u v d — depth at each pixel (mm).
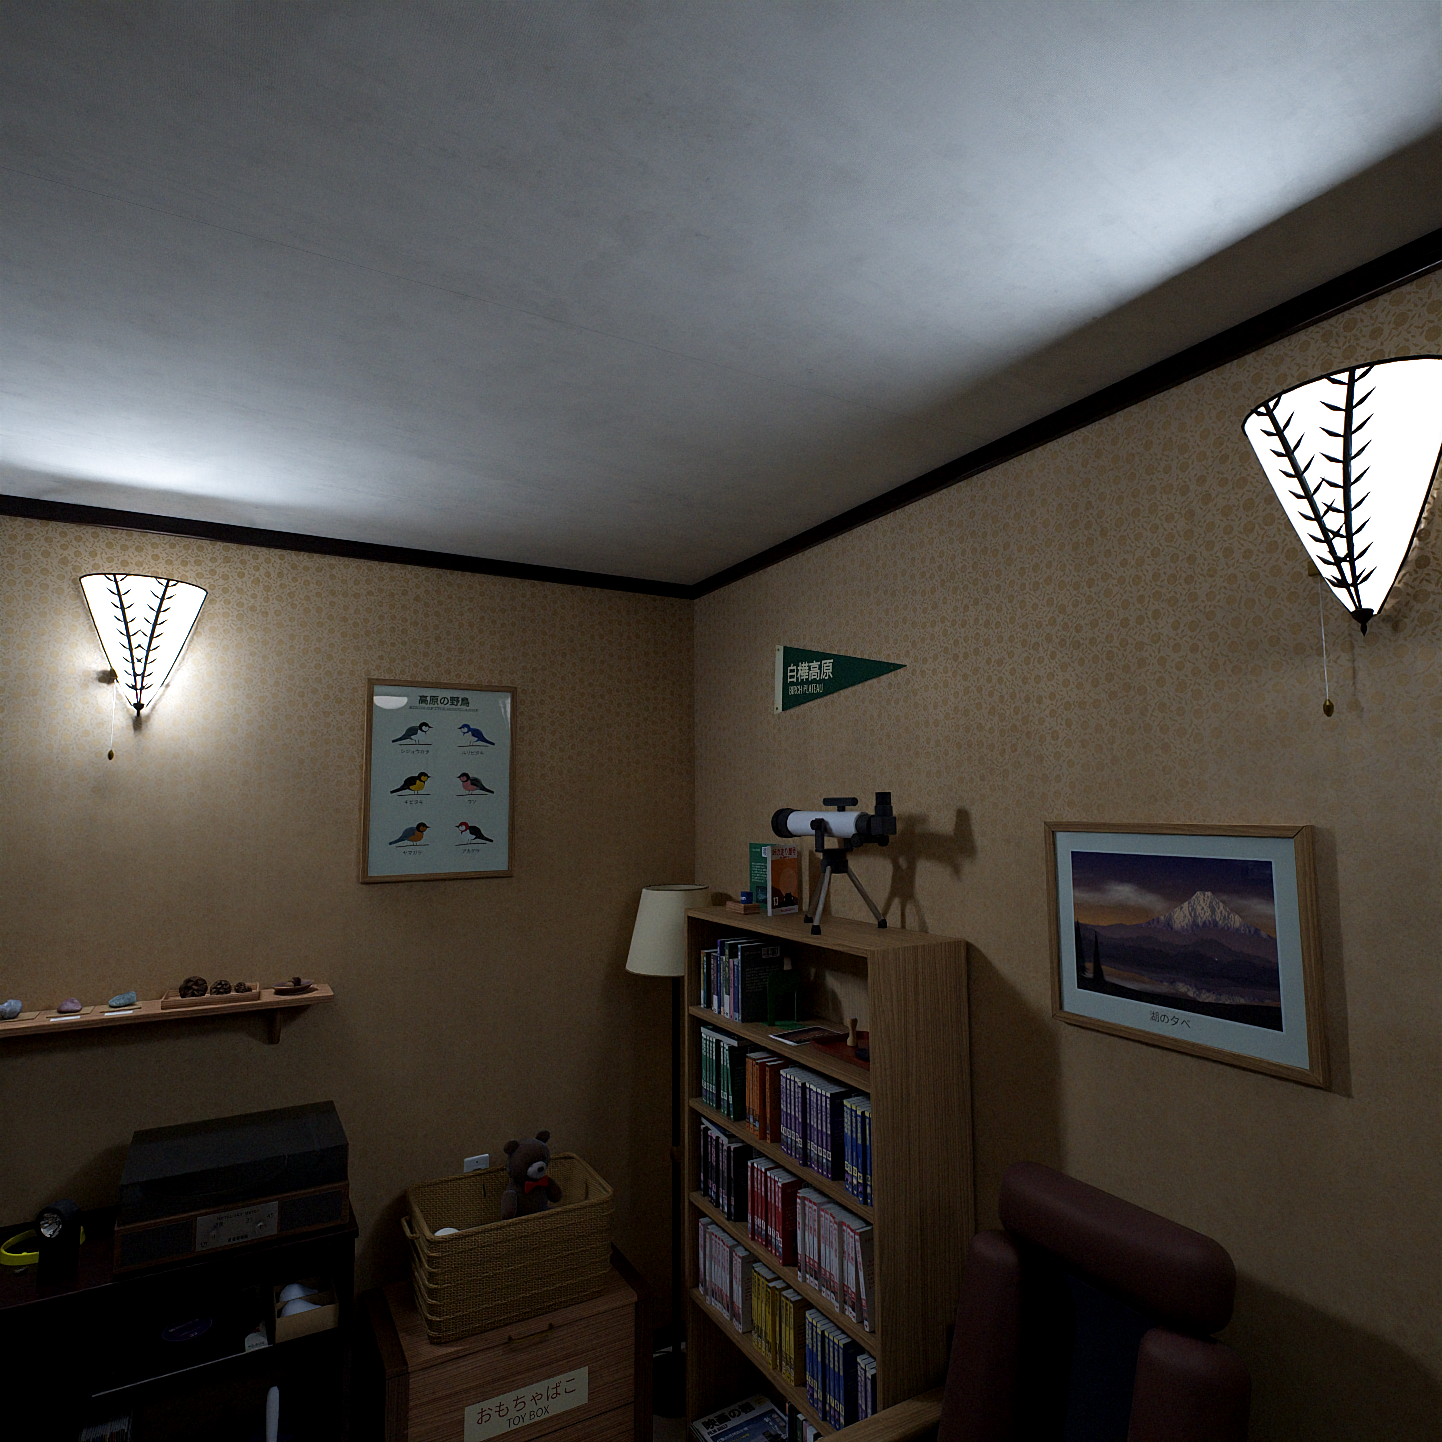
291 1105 2257
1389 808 1170
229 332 1359
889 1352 1633
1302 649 1274
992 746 1783
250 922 2245
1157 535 1482
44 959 2034
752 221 1108
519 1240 2124
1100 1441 1263
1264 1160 1291
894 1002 1708
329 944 2331
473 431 1724
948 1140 1746
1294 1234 1252
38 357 1430
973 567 1849
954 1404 1368
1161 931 1431
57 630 2098
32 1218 1985
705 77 888
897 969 1718
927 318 1333
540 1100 2573
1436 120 951
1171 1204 1413
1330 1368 1205
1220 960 1345
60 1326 1673
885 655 2087
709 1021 2250
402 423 1686
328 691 2382
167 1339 1878
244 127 950
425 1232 2060
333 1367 2030
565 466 1905
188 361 1446
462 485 2014
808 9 813
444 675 2538
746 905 2248
